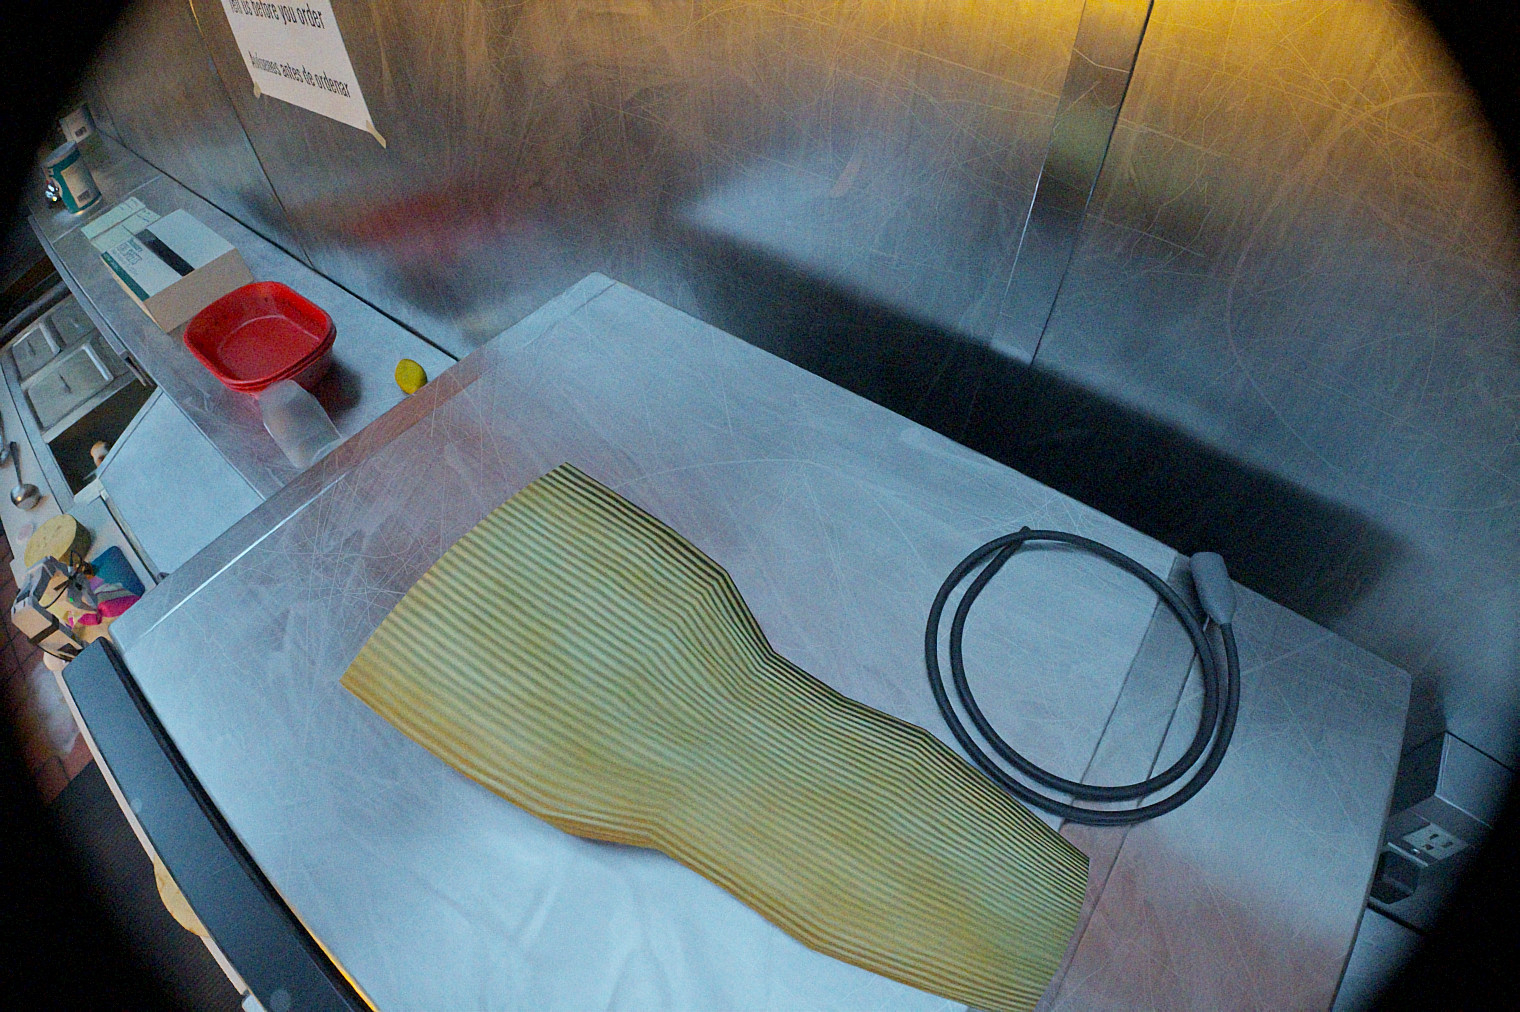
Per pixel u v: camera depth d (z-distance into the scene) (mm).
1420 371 242
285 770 254
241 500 1253
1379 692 271
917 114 308
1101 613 299
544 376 397
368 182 697
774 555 319
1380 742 257
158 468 1346
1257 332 277
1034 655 287
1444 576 283
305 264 1018
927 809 199
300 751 259
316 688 276
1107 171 274
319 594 305
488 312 719
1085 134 268
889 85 307
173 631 291
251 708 270
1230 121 234
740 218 417
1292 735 261
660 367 402
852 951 182
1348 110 207
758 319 467
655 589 247
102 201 1210
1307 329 262
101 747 256
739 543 323
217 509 1260
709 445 363
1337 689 273
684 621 239
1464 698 310
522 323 428
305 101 664
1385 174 211
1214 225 261
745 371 399
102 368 1745
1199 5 215
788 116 350
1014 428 394
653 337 419
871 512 335
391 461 356
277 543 323
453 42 467
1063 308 327
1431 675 317
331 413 802
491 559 252
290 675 280
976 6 262
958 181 318
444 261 705
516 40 429
